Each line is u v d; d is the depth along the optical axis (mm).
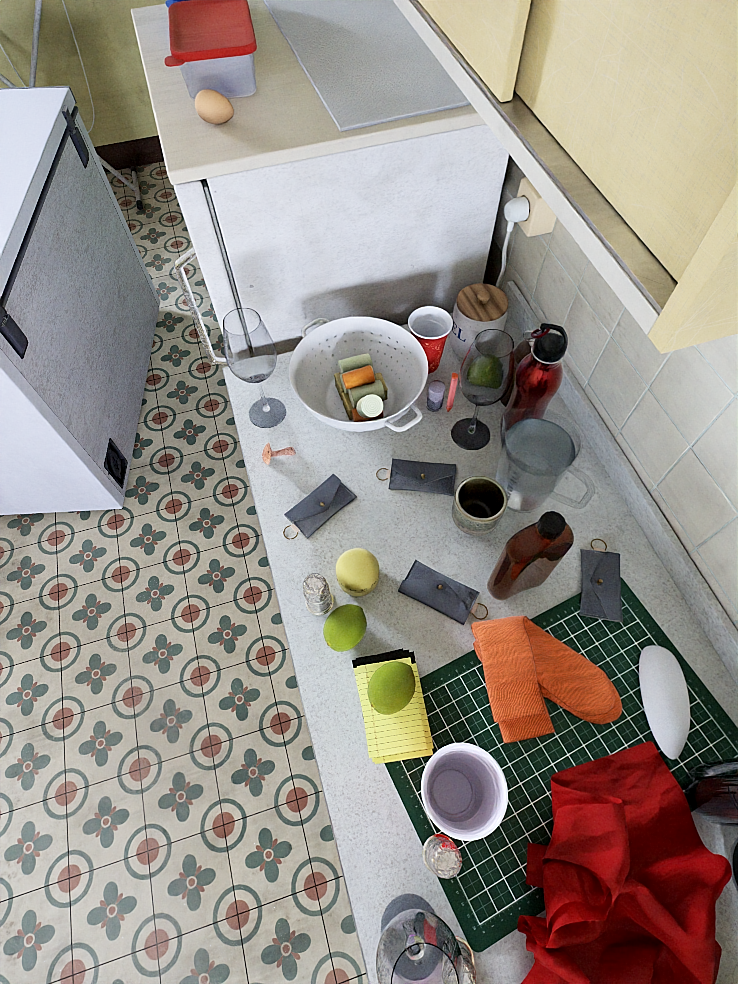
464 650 816
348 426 903
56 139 1584
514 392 889
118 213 1996
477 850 694
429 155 895
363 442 998
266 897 1395
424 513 927
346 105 865
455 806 714
